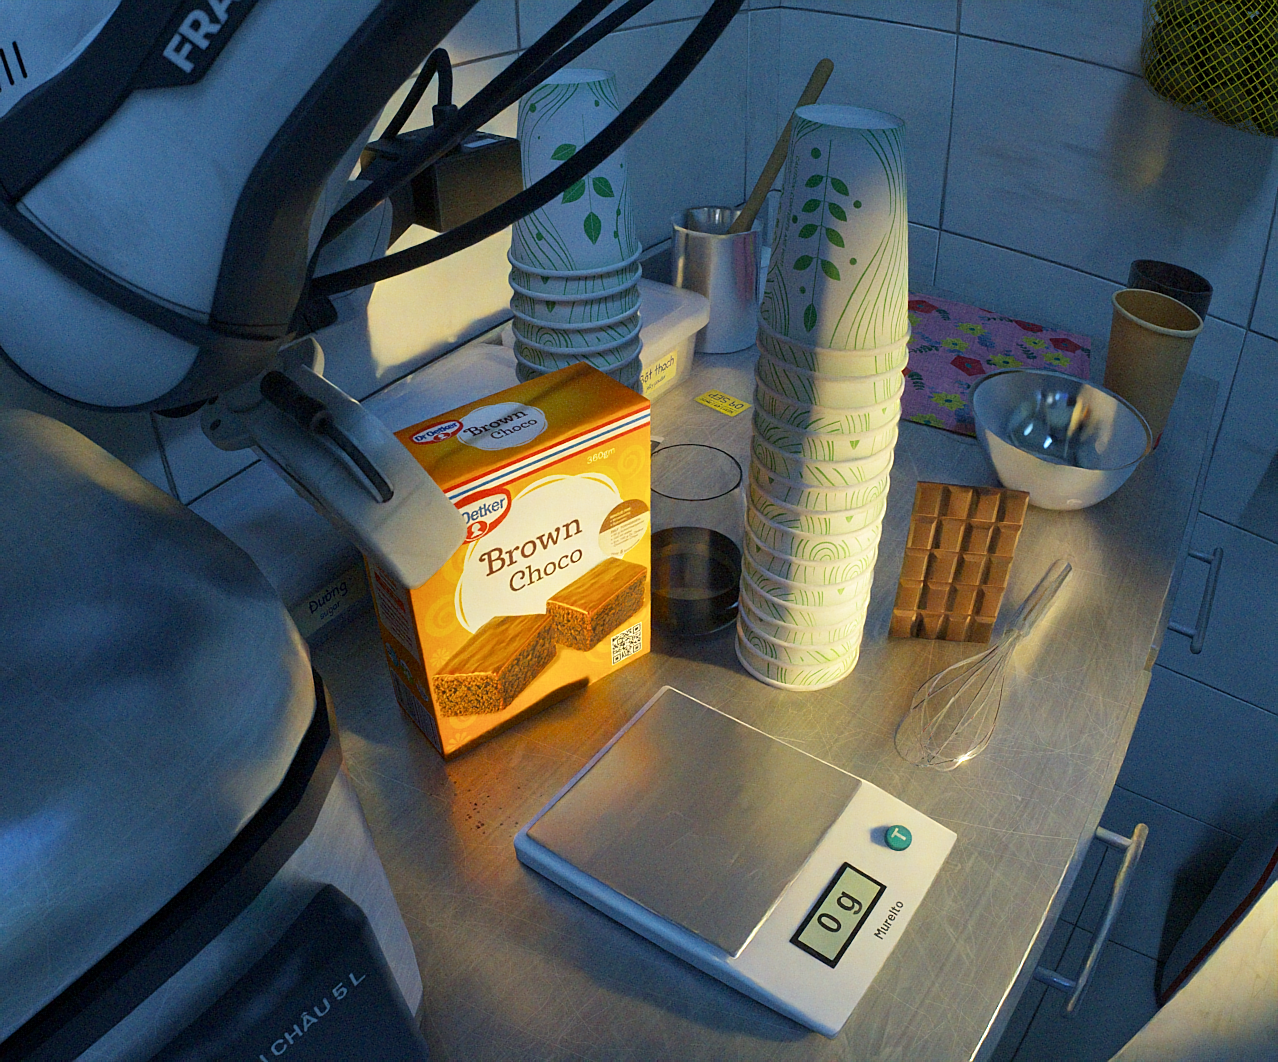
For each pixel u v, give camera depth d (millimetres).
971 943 440
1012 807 508
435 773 541
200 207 179
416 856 494
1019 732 554
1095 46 880
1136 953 1247
